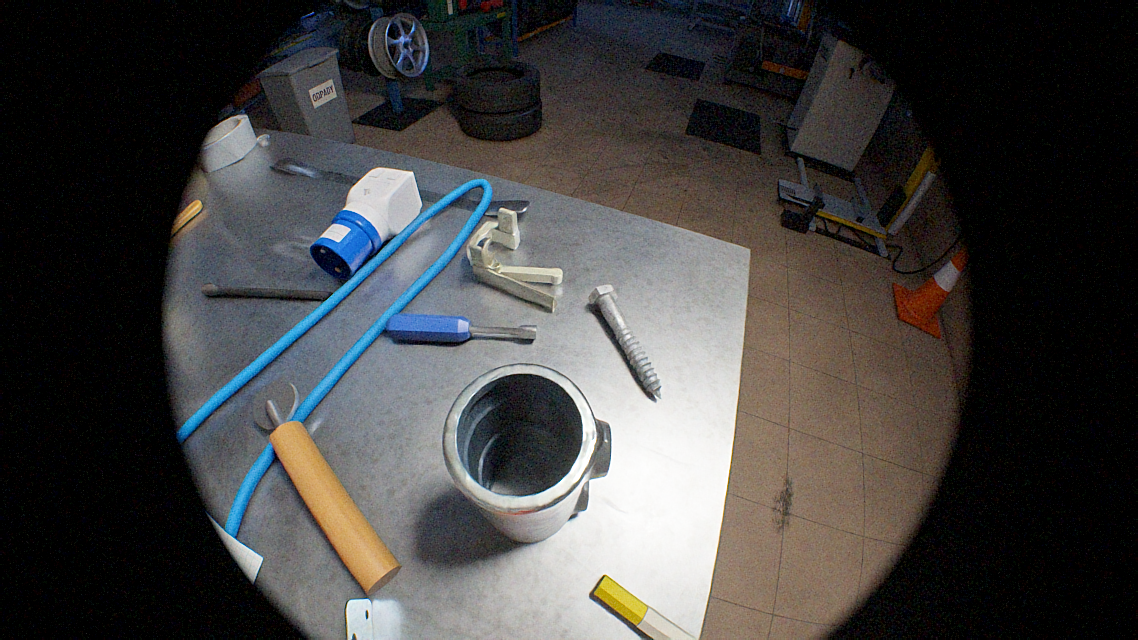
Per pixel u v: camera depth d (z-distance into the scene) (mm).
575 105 2808
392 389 265
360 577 172
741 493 1076
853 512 1037
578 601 192
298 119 1903
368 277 333
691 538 215
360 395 260
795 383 1333
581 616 187
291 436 210
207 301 304
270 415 223
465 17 2534
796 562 950
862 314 1584
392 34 2308
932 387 1347
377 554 181
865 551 957
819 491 1082
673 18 5839
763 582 919
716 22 5192
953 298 1529
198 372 258
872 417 1253
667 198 2043
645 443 252
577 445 158
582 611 189
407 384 269
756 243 1846
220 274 326
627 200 2004
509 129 2279
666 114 2823
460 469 126
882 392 1324
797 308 1577
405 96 2819
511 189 435
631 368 289
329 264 324
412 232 365
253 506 204
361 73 3224
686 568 204
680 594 195
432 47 3801
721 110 2989
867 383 1348
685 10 6841
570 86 3086
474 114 2217
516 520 131
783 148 2623
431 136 2365
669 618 187
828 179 2391
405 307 314
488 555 204
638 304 332
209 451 220
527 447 233
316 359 276
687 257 377
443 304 318
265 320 296
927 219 1887
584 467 129
